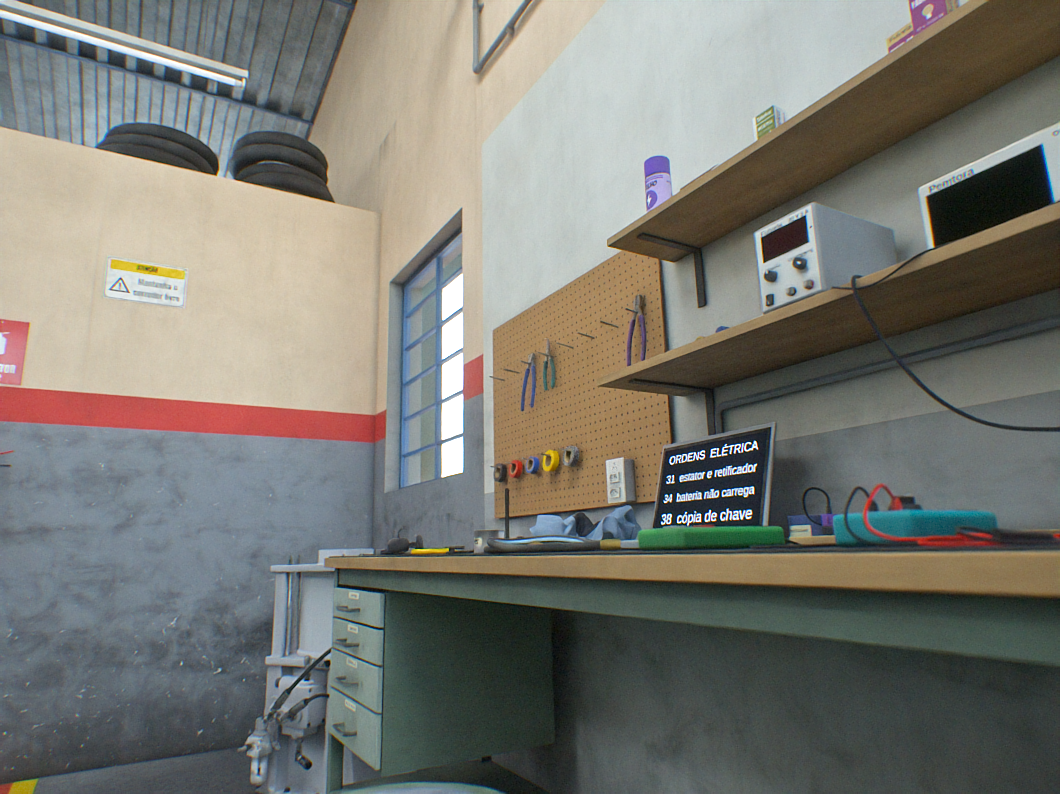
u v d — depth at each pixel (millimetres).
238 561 3423
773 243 1188
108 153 3498
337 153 5407
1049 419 1028
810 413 1394
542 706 1920
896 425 1234
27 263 3224
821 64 1448
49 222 3303
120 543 3188
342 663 1982
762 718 1428
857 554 609
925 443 1186
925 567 555
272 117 6290
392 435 3752
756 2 1628
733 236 1624
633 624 1810
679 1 1879
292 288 3839
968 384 1133
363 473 3832
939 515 703
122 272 3418
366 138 4669
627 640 1825
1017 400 1068
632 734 1774
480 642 1865
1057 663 501
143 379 3372
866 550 613
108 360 3312
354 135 4973
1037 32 1007
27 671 2926
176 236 3583
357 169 4807
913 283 995
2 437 3044
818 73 1453
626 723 1798
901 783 1169
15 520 3009
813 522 1189
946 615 571
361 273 4066
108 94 5825
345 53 5483
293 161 4297
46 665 2963
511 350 2507
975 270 953
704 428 1649
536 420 2305
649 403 1804
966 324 1144
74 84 5684
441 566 1393
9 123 6015
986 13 968
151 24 5306
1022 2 950
